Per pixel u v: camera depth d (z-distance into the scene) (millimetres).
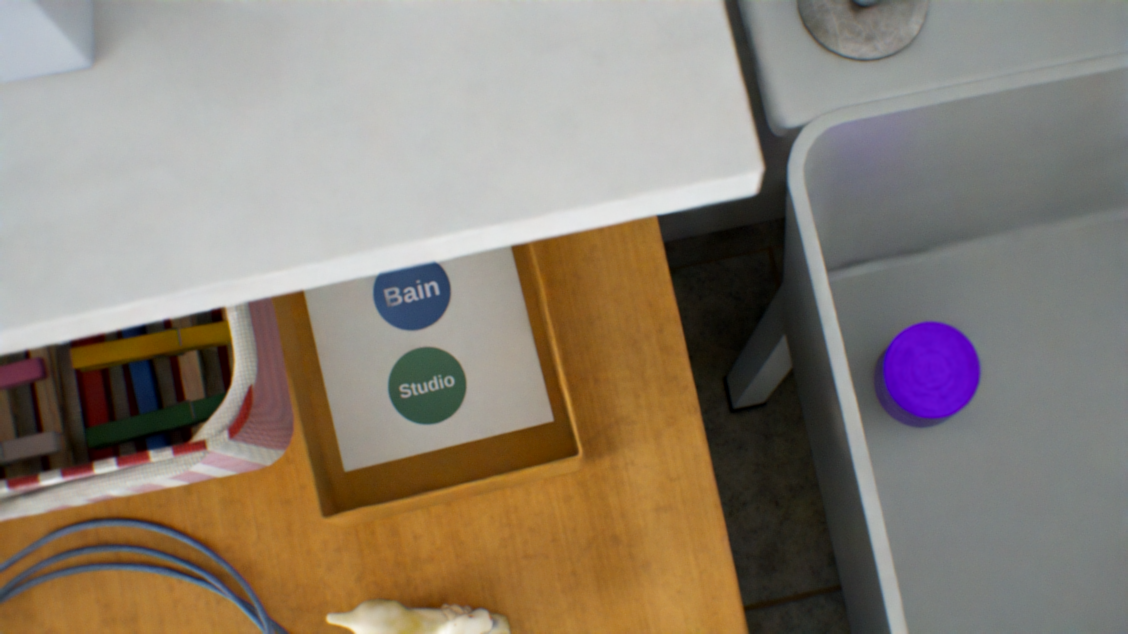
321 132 441
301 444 873
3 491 680
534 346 871
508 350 871
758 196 1618
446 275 878
